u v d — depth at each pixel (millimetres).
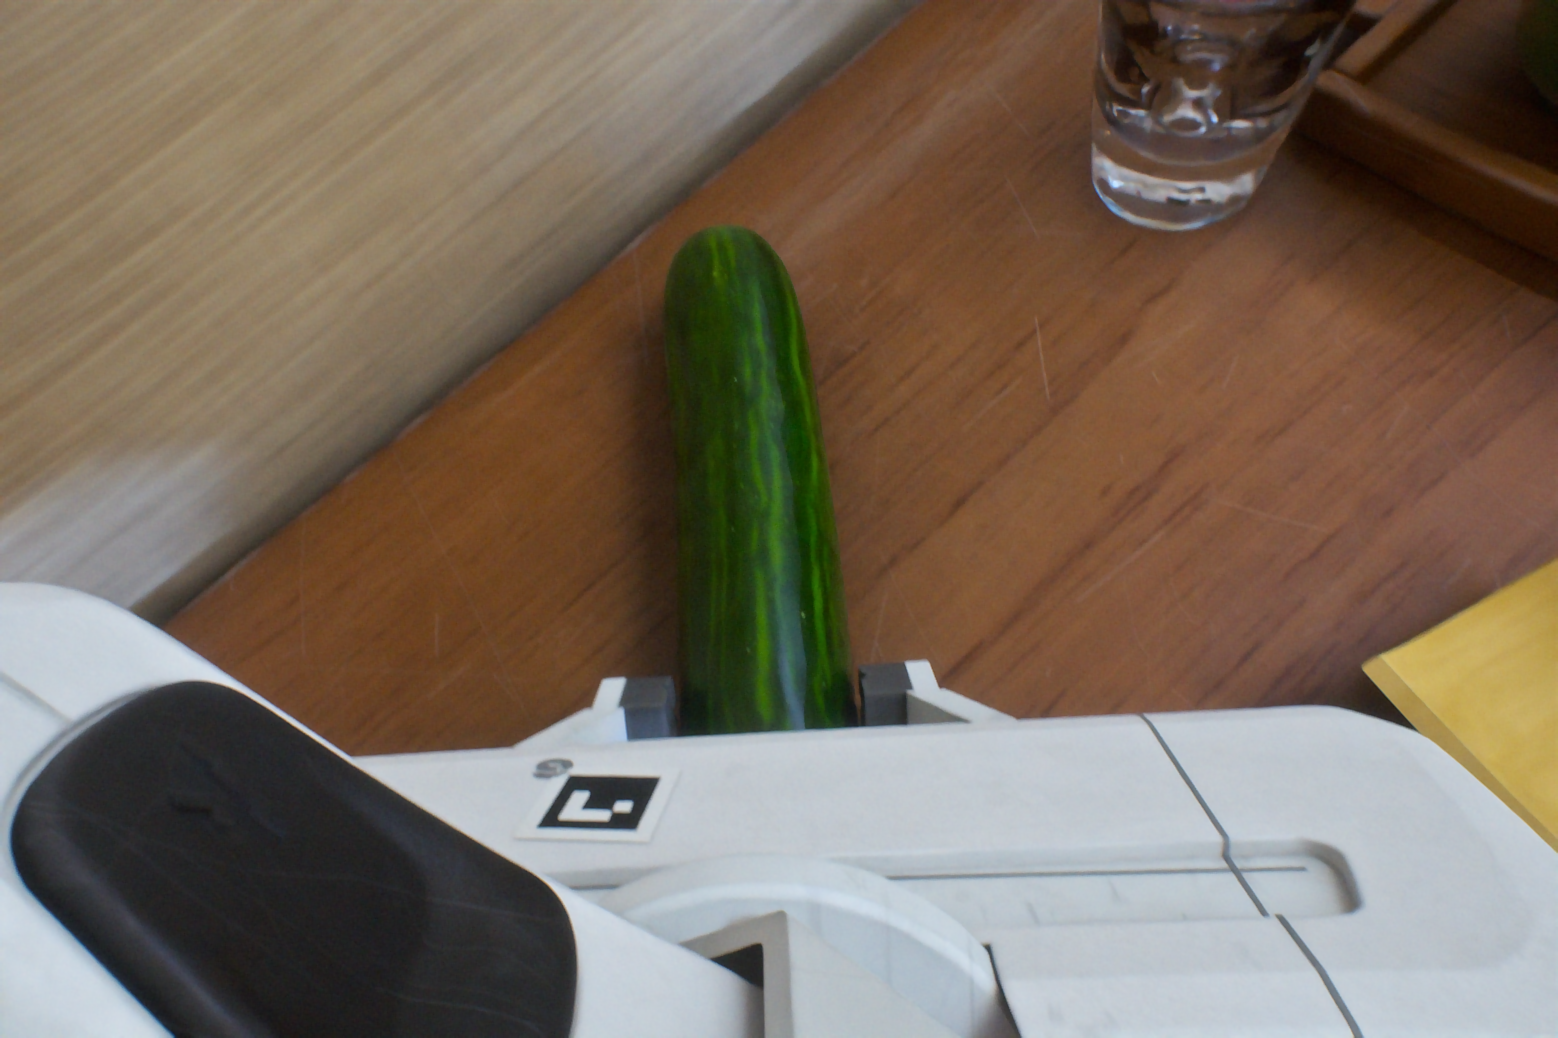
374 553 285
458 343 308
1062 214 290
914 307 286
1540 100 271
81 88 203
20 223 211
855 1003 67
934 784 156
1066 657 243
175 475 273
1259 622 239
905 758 164
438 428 297
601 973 66
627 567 271
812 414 247
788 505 229
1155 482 256
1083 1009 112
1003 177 298
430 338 300
